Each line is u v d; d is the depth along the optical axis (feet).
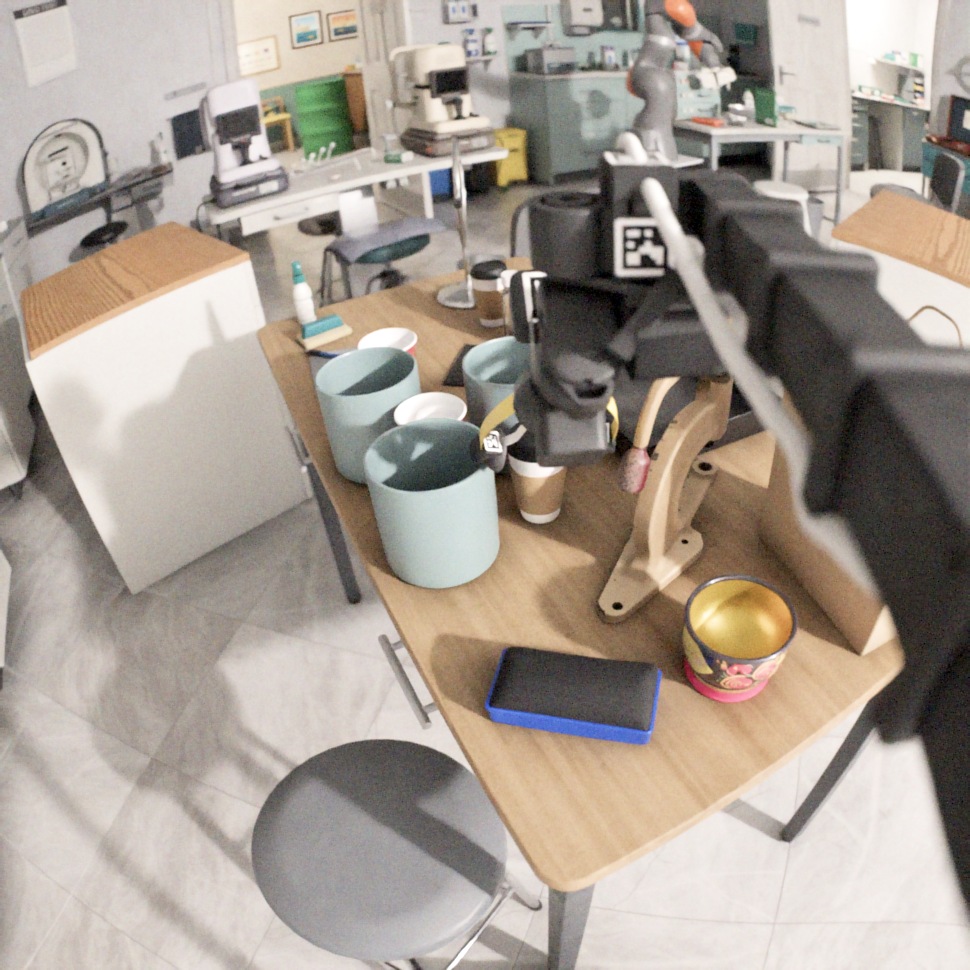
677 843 3.688
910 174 18.908
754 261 0.715
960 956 2.529
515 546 2.423
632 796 1.624
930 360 0.482
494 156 7.923
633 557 2.259
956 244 4.718
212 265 5.083
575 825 1.576
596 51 15.835
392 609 2.232
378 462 2.289
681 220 1.154
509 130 15.307
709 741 1.724
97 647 5.305
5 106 10.086
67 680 4.989
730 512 2.456
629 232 1.046
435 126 7.631
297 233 14.522
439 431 2.359
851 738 2.765
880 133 18.863
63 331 4.486
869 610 1.781
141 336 4.908
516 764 1.741
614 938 3.216
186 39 11.504
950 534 0.363
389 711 4.722
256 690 4.923
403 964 3.169
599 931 3.270
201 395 5.501
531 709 1.770
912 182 17.758
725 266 0.935
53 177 11.213
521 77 14.863
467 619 2.173
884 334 0.570
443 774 2.694
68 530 6.676
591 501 2.579
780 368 0.723
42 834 3.690
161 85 11.908
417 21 13.632
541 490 2.370
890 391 0.478
